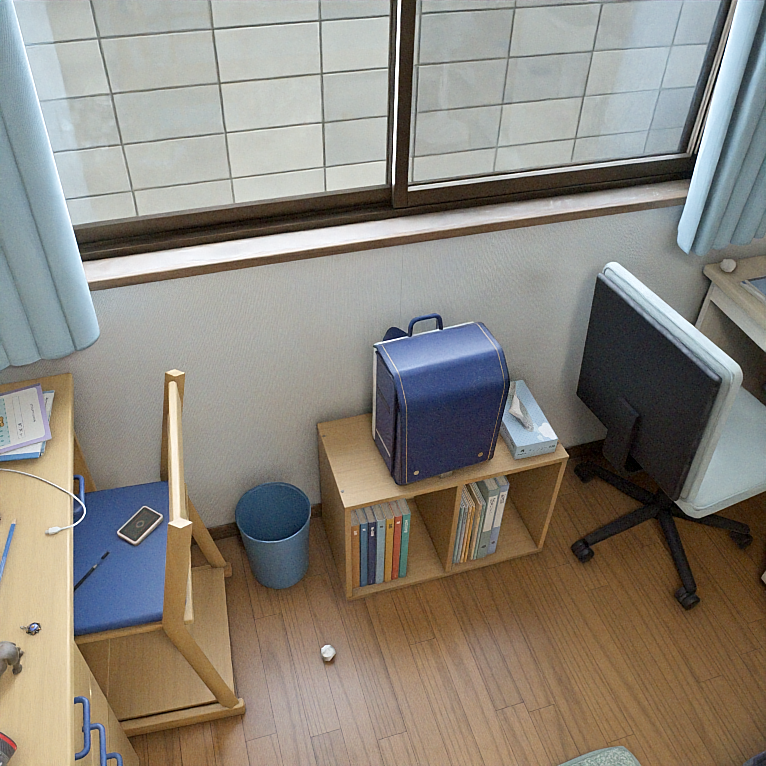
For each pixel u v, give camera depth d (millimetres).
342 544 1893
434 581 2079
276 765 1702
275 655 1905
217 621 1911
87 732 1106
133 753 1597
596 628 1979
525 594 2053
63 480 1388
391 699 1825
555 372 2126
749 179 1643
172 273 1534
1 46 1054
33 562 1252
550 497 1995
